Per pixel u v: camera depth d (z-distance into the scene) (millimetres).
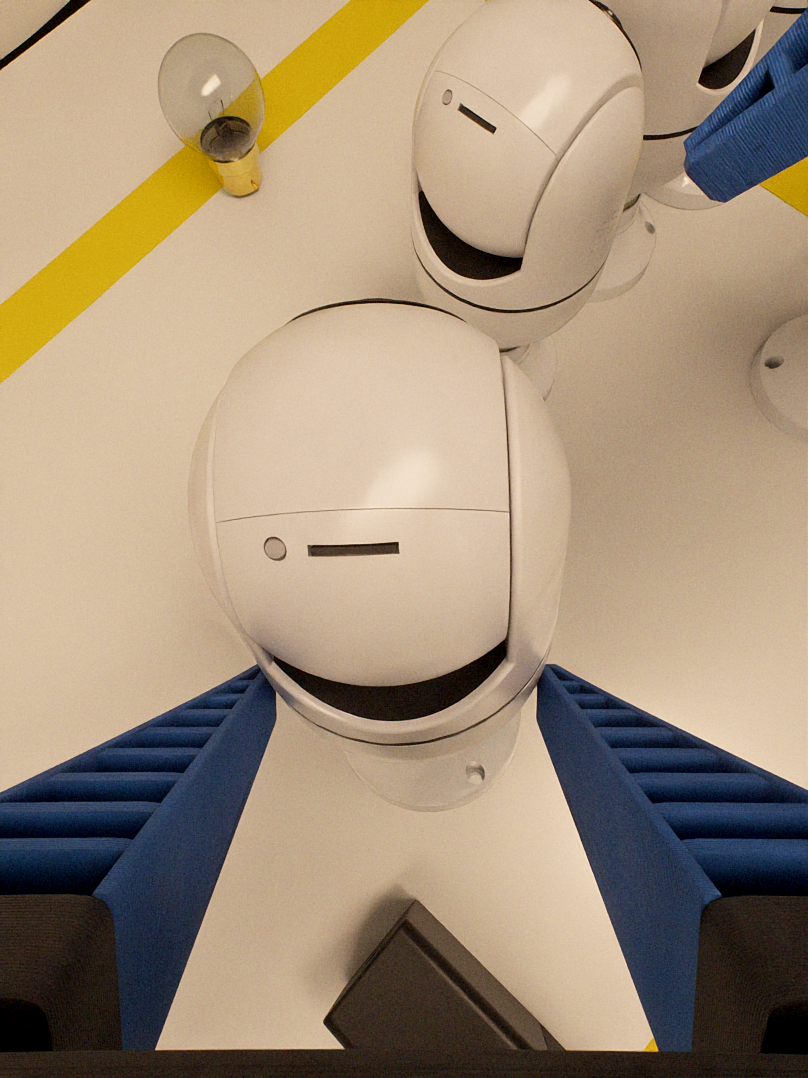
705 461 303
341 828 271
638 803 86
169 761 103
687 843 78
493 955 257
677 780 94
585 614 288
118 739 107
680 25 197
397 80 366
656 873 80
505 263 212
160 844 81
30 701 290
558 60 161
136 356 330
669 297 325
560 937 258
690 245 332
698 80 225
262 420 90
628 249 311
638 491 301
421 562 87
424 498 86
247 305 335
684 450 305
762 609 286
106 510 310
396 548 87
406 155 353
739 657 281
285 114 363
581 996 253
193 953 262
